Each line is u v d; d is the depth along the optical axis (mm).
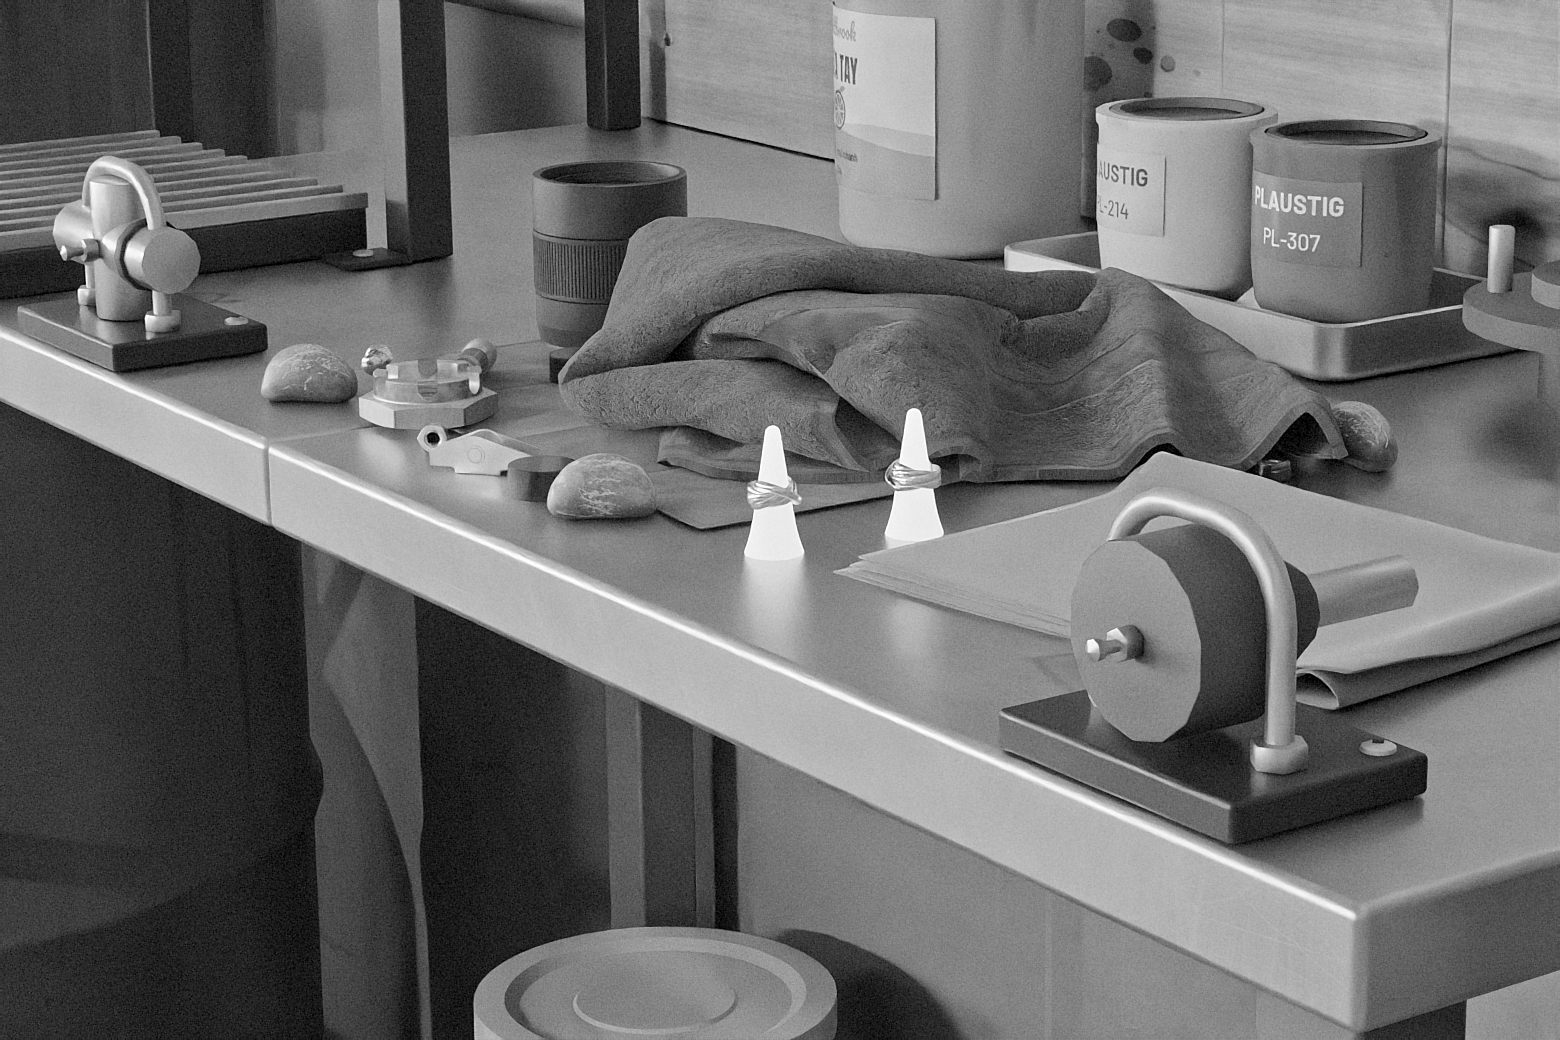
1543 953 932
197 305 1546
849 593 1160
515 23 2309
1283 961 916
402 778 2606
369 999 2708
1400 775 960
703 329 1340
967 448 1274
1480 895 914
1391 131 1521
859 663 1087
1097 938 1948
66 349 1511
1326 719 993
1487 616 1093
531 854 2463
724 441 1320
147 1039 2140
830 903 2162
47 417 1534
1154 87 1742
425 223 1701
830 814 2147
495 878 2511
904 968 2107
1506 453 1334
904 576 1164
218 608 2140
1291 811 939
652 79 2113
